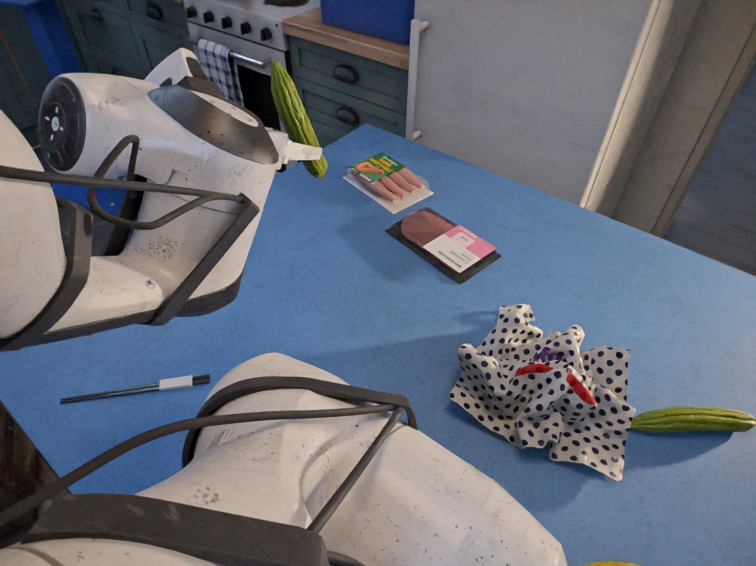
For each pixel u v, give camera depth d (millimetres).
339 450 267
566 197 1240
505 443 701
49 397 754
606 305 890
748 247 2155
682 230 2239
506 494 276
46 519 150
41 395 756
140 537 147
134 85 385
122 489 654
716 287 922
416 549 238
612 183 1477
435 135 1394
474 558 234
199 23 1844
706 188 2482
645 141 1650
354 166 1163
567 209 1096
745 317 868
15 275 213
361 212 1088
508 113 1211
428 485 259
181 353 815
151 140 353
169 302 370
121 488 654
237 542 157
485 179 1181
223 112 363
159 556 145
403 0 1314
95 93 345
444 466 274
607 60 1000
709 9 1339
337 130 1717
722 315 872
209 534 156
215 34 1811
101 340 834
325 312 879
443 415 733
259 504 184
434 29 1209
